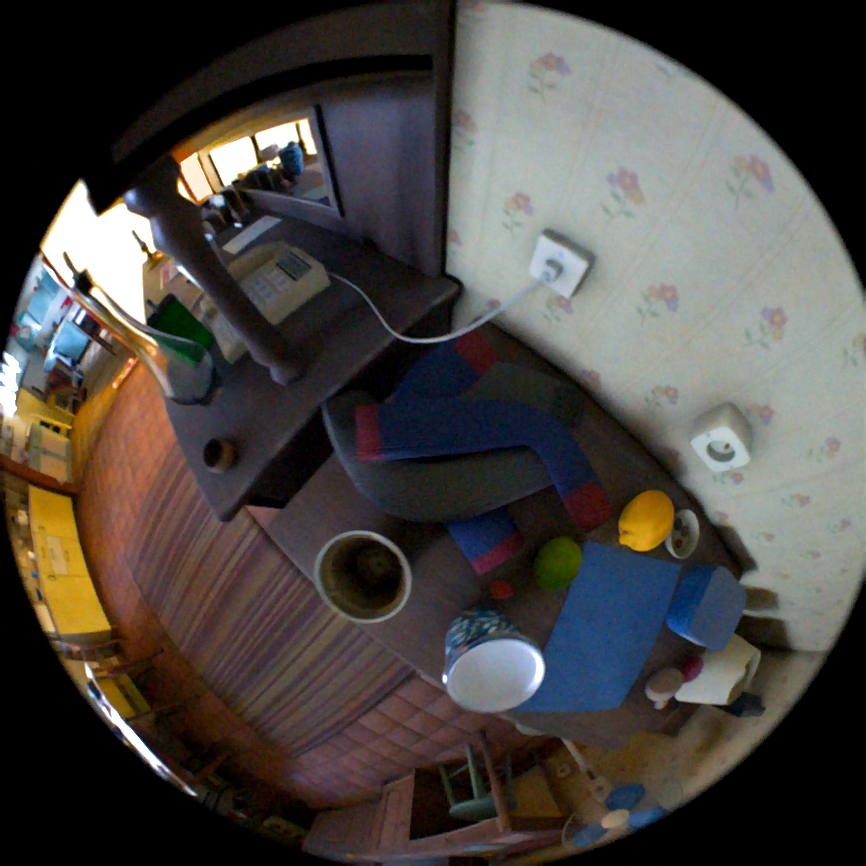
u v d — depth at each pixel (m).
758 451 0.180
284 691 0.822
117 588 0.809
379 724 0.807
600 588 0.300
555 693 0.251
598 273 0.225
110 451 1.139
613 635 0.277
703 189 0.074
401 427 0.279
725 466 0.208
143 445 1.176
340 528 0.322
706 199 0.079
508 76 0.075
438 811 0.348
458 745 0.767
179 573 0.961
